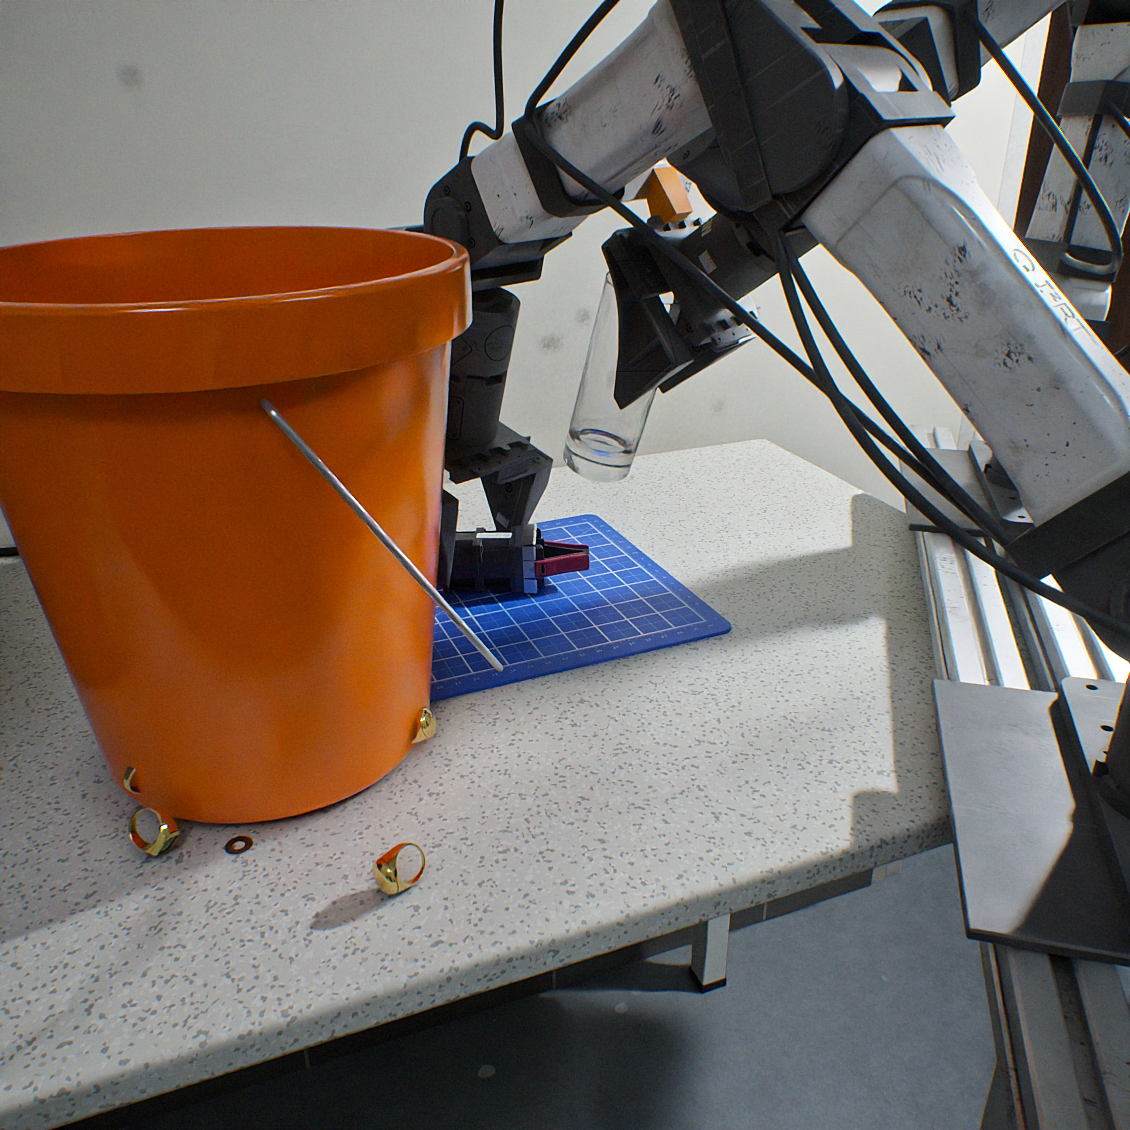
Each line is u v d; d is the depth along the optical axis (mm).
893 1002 1335
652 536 874
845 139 436
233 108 815
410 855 509
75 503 427
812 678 659
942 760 504
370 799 550
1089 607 400
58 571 457
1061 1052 355
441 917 470
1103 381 417
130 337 377
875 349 1145
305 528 449
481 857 507
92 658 481
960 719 533
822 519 905
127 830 529
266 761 503
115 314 374
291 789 517
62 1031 415
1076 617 662
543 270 964
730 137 462
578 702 636
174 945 456
